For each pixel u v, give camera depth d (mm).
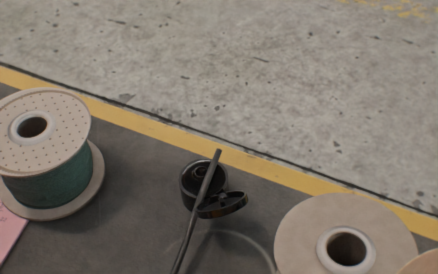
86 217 364
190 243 348
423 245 338
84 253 348
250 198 366
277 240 292
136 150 395
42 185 345
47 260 346
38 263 345
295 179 373
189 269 337
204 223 356
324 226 296
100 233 356
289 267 283
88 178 370
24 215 360
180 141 399
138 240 351
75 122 347
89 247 350
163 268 339
